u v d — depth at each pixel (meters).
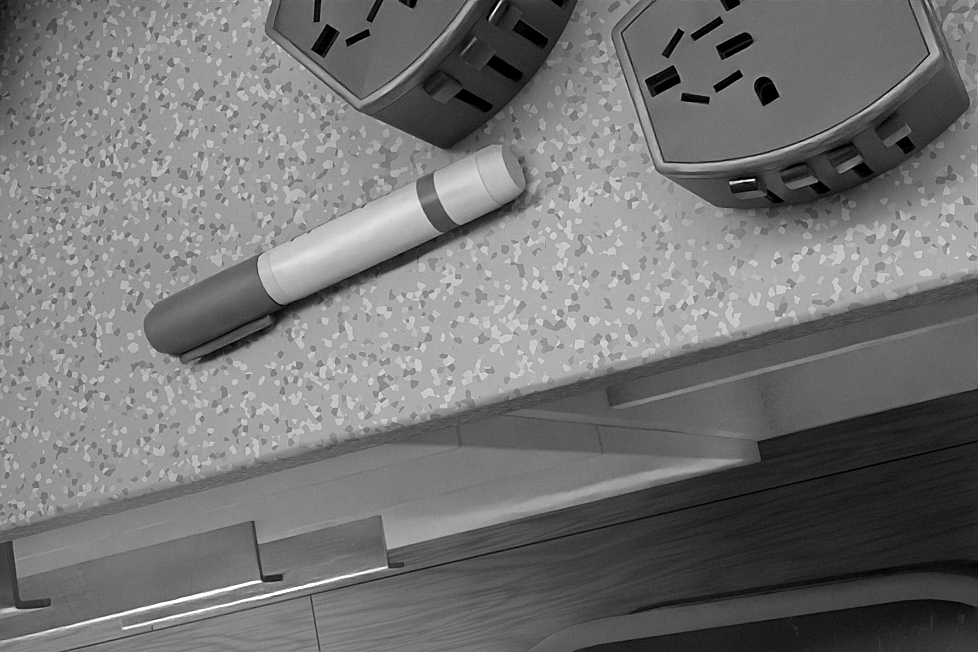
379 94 0.458
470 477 0.900
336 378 0.514
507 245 0.501
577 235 0.493
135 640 1.583
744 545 1.392
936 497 1.344
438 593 1.482
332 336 0.517
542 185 0.500
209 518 0.821
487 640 1.459
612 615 1.423
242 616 1.547
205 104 0.546
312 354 0.519
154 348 0.524
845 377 1.275
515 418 0.818
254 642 1.539
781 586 1.291
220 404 0.527
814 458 1.382
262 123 0.537
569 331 0.490
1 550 0.693
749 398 1.253
